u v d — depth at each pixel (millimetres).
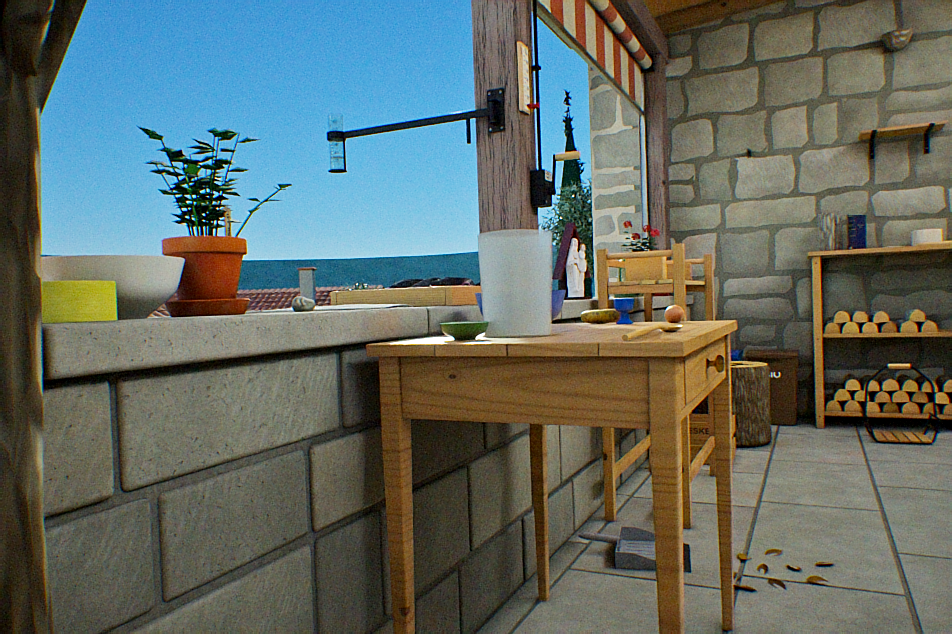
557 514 2269
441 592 1570
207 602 974
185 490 946
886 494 2785
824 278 4450
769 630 1703
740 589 1944
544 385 1133
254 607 1054
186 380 950
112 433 856
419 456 1494
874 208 4326
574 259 2967
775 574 2038
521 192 2323
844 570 2049
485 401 1179
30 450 380
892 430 4022
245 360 1057
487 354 1150
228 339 985
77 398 803
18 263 380
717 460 1702
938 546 2211
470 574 1709
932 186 4196
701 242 4754
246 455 1049
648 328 1172
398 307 1457
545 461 1909
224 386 1010
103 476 831
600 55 3709
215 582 996
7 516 369
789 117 4497
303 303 1272
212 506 986
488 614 1796
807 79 4445
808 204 4469
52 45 403
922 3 4172
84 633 810
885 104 4281
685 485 2454
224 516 1006
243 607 1034
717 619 1770
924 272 4224
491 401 1174
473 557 1730
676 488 1045
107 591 837
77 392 804
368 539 1320
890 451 3510
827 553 2186
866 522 2461
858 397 4087
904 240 4256
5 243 377
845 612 1783
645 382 1065
